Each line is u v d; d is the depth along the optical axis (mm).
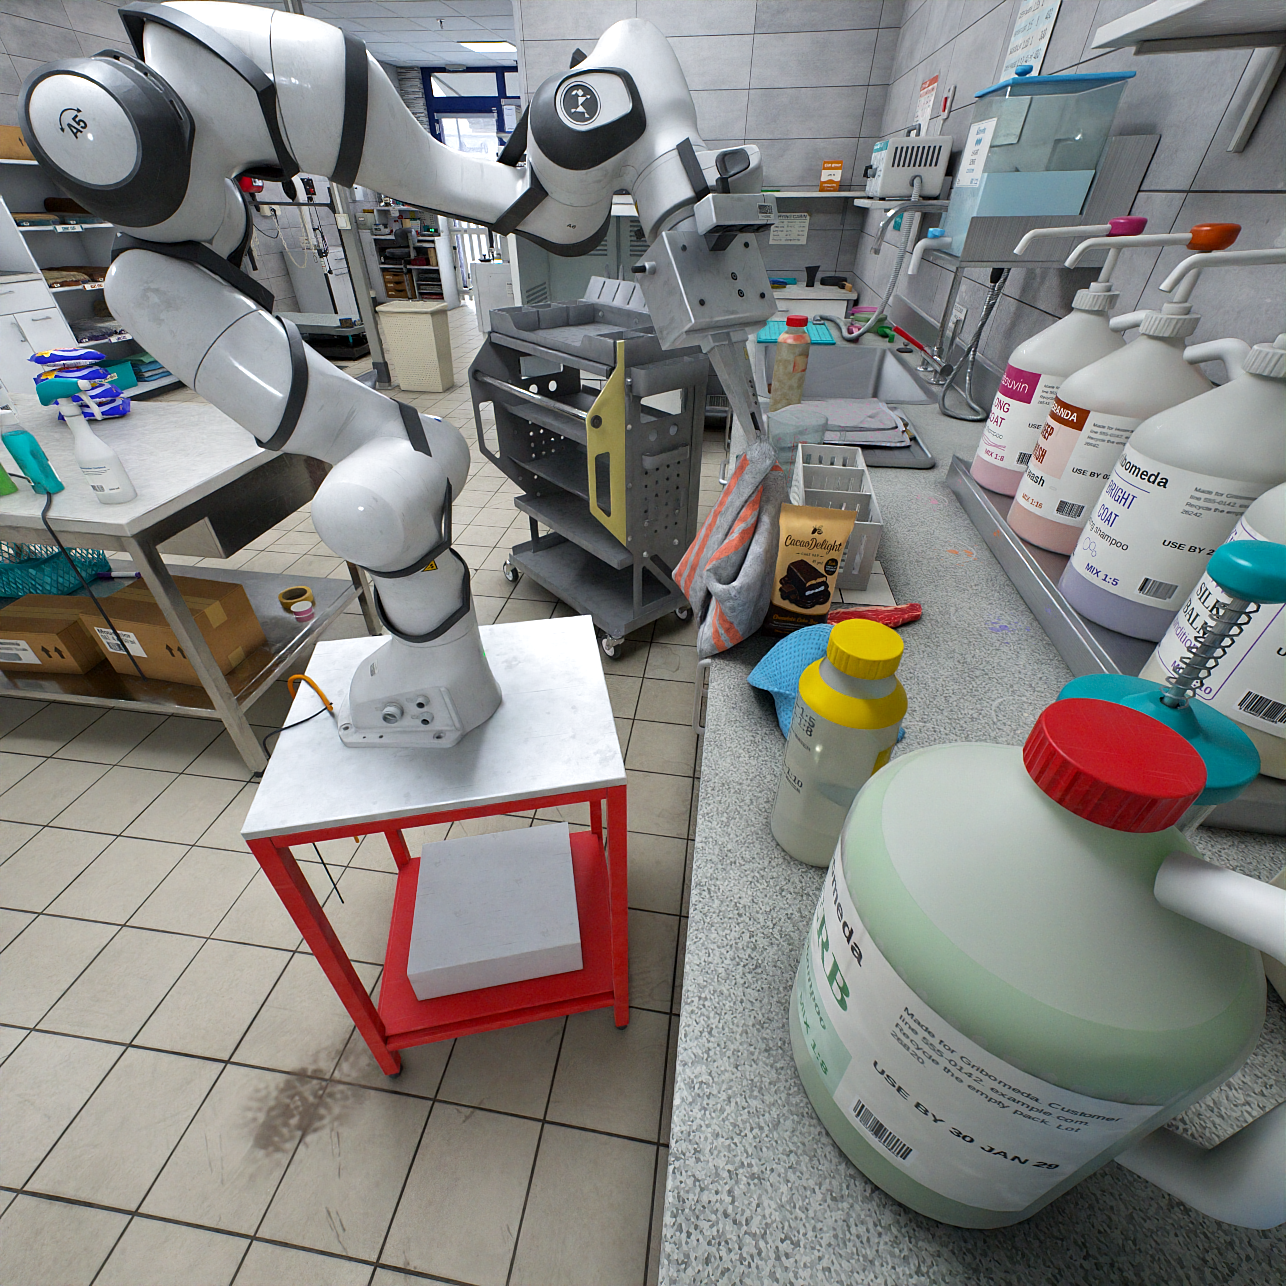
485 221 703
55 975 1310
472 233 7979
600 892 1288
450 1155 1065
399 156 609
